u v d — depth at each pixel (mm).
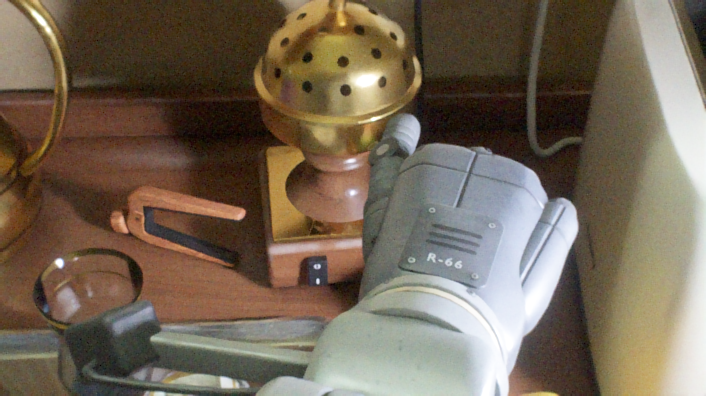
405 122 510
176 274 717
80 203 770
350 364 342
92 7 782
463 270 401
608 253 609
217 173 795
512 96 812
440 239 415
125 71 820
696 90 549
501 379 360
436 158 453
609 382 605
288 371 369
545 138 826
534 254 426
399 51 629
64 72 648
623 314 575
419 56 759
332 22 618
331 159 678
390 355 343
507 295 405
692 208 496
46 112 808
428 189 438
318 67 612
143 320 367
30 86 826
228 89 814
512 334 399
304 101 620
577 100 816
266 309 694
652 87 554
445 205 430
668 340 533
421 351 344
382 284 391
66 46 646
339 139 629
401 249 412
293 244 682
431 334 350
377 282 406
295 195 704
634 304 558
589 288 657
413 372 339
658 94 548
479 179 443
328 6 624
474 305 379
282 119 635
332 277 700
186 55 812
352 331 351
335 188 692
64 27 792
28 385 644
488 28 804
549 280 424
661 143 527
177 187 783
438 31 805
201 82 828
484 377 339
